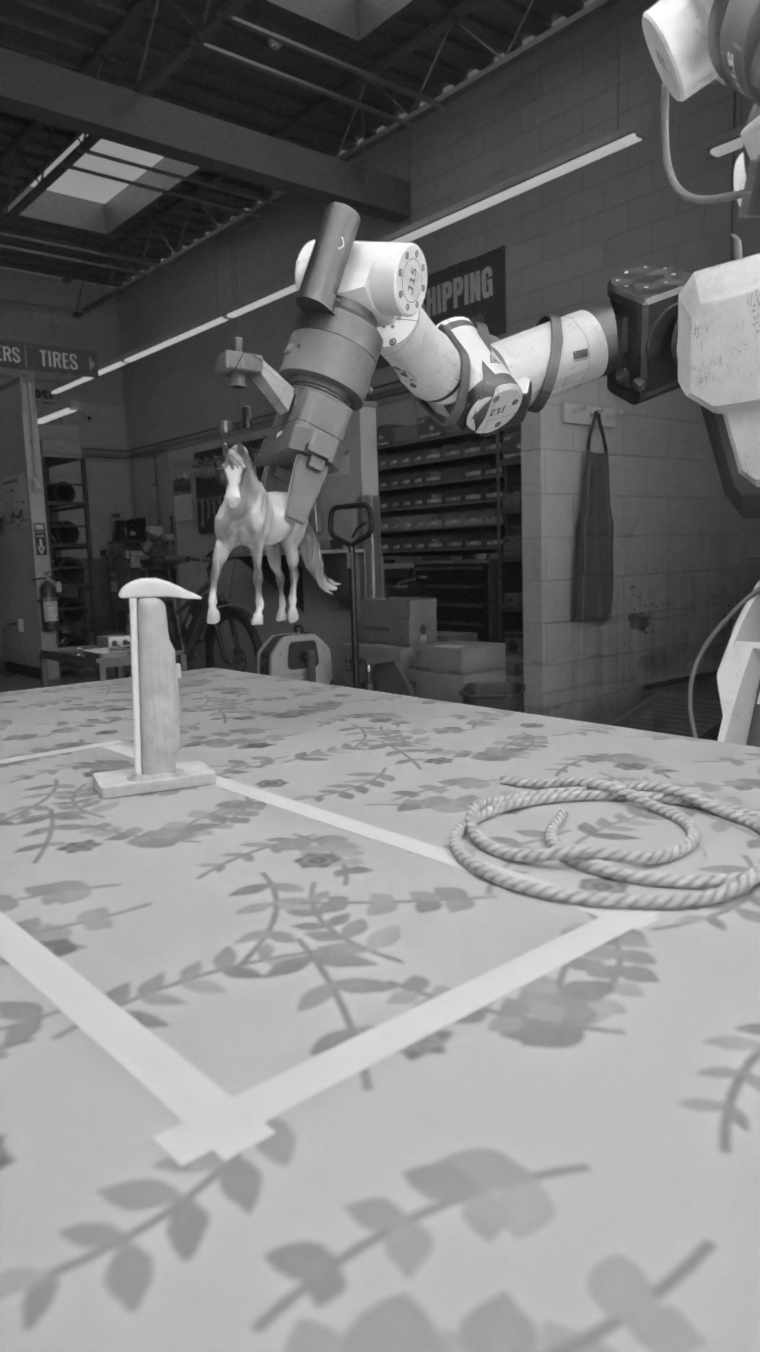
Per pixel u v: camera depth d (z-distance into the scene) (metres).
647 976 0.352
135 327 12.666
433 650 4.403
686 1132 0.258
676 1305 0.200
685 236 6.241
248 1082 0.289
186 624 5.900
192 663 6.922
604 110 6.619
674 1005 0.329
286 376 0.874
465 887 0.451
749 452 1.057
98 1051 0.311
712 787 0.624
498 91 7.342
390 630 4.800
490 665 4.423
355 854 0.507
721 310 1.018
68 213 10.500
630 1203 0.231
